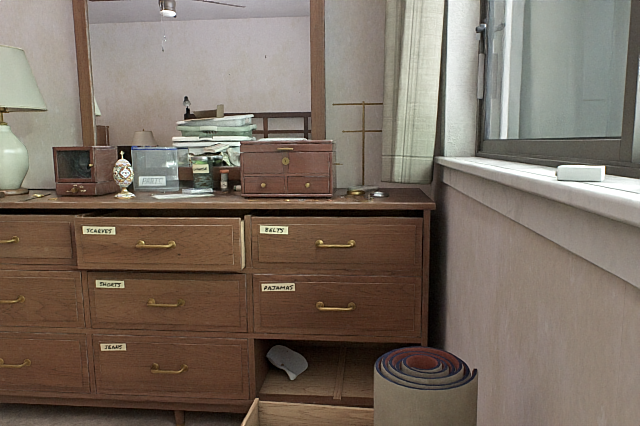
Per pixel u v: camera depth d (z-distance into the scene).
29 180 2.109
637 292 0.449
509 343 0.857
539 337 0.706
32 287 1.650
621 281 0.477
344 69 1.920
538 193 0.614
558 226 0.603
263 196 1.612
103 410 1.861
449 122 1.542
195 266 1.535
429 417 0.637
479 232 1.093
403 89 1.501
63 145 2.072
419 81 1.489
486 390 1.023
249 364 1.619
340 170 1.975
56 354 1.676
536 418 0.718
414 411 0.641
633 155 0.639
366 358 1.943
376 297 1.541
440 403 0.634
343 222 1.522
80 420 1.795
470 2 1.488
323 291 1.555
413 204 1.476
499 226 0.925
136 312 1.627
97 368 1.672
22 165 1.819
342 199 1.573
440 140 1.594
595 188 0.489
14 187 1.830
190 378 1.641
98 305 1.636
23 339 1.681
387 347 2.034
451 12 1.497
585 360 0.556
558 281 0.636
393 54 1.526
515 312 0.822
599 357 0.522
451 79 1.524
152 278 1.608
